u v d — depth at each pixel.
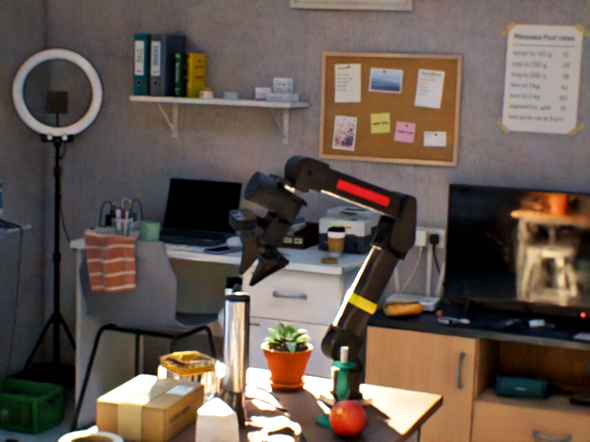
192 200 4.731
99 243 4.277
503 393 4.168
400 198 2.442
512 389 4.159
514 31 4.343
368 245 4.432
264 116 4.765
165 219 4.757
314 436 2.251
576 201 4.155
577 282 4.185
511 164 4.408
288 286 4.199
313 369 4.198
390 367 4.223
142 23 4.928
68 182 5.151
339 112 4.630
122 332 4.866
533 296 4.250
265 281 4.231
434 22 4.459
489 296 4.312
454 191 4.318
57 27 5.086
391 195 2.434
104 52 5.012
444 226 4.532
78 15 5.040
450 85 4.451
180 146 4.924
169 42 4.732
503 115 4.392
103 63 5.019
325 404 2.468
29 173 5.080
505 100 4.383
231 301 2.242
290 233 4.519
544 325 4.164
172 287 4.230
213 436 1.971
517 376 4.188
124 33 4.965
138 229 4.851
